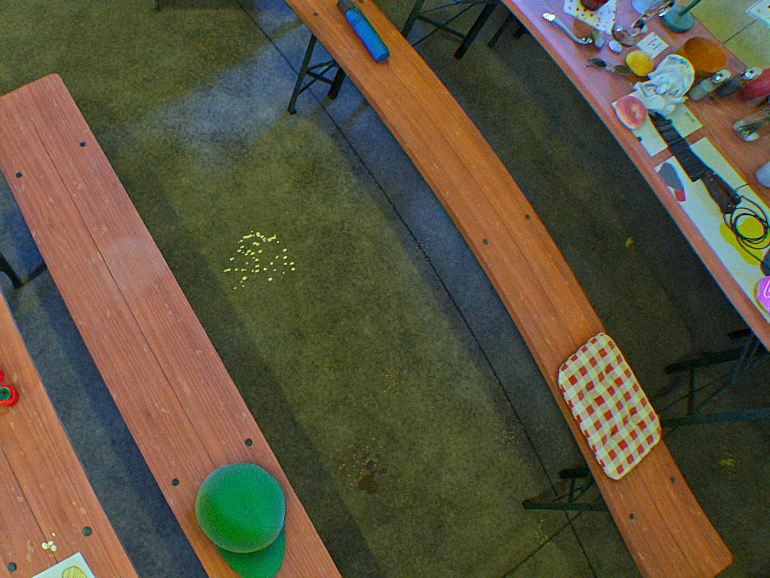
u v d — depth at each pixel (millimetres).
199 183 1891
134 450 1671
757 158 1111
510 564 1587
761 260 1036
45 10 2092
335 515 1630
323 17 1514
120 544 880
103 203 1343
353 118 1976
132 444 1675
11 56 2027
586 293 1827
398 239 1856
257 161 1918
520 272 1323
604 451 1188
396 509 1635
